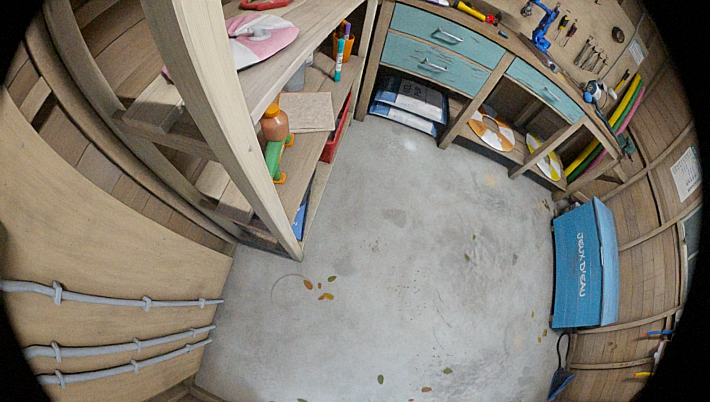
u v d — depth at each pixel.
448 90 1.409
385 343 0.864
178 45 0.084
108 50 0.167
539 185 1.423
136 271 0.342
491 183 1.336
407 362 0.826
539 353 0.821
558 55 0.774
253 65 0.231
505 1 0.692
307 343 0.832
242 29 0.253
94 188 0.210
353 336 0.868
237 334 0.801
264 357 0.774
